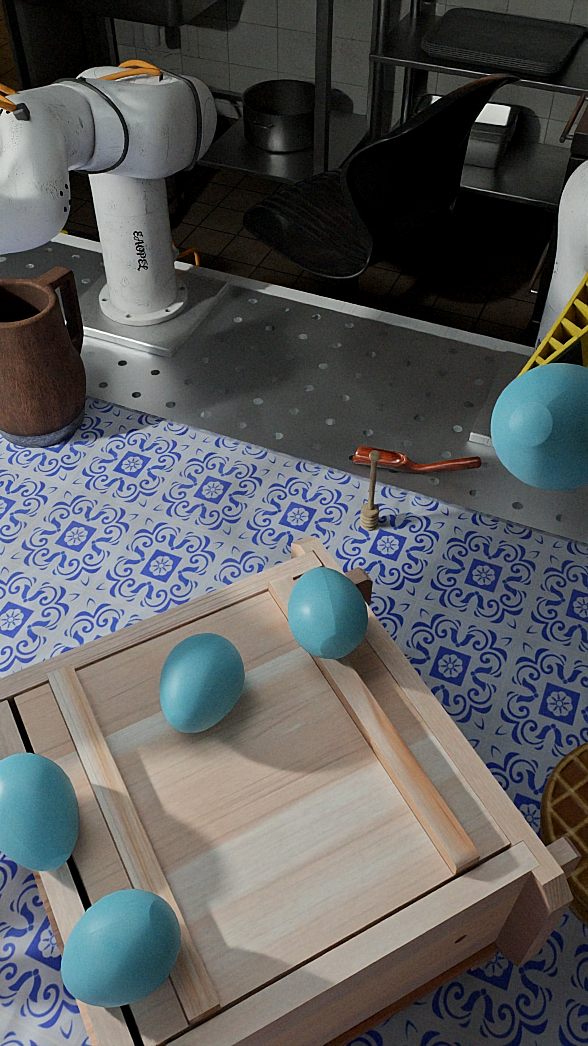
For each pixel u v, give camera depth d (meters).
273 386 1.181
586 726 0.846
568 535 1.006
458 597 0.947
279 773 0.631
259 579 0.746
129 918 0.502
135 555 0.987
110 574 0.969
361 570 0.813
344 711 0.664
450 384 1.183
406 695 0.672
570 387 0.389
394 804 0.615
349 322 1.275
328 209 2.358
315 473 1.072
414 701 0.669
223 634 0.710
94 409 1.150
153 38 3.138
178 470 1.076
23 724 0.705
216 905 0.571
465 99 1.895
